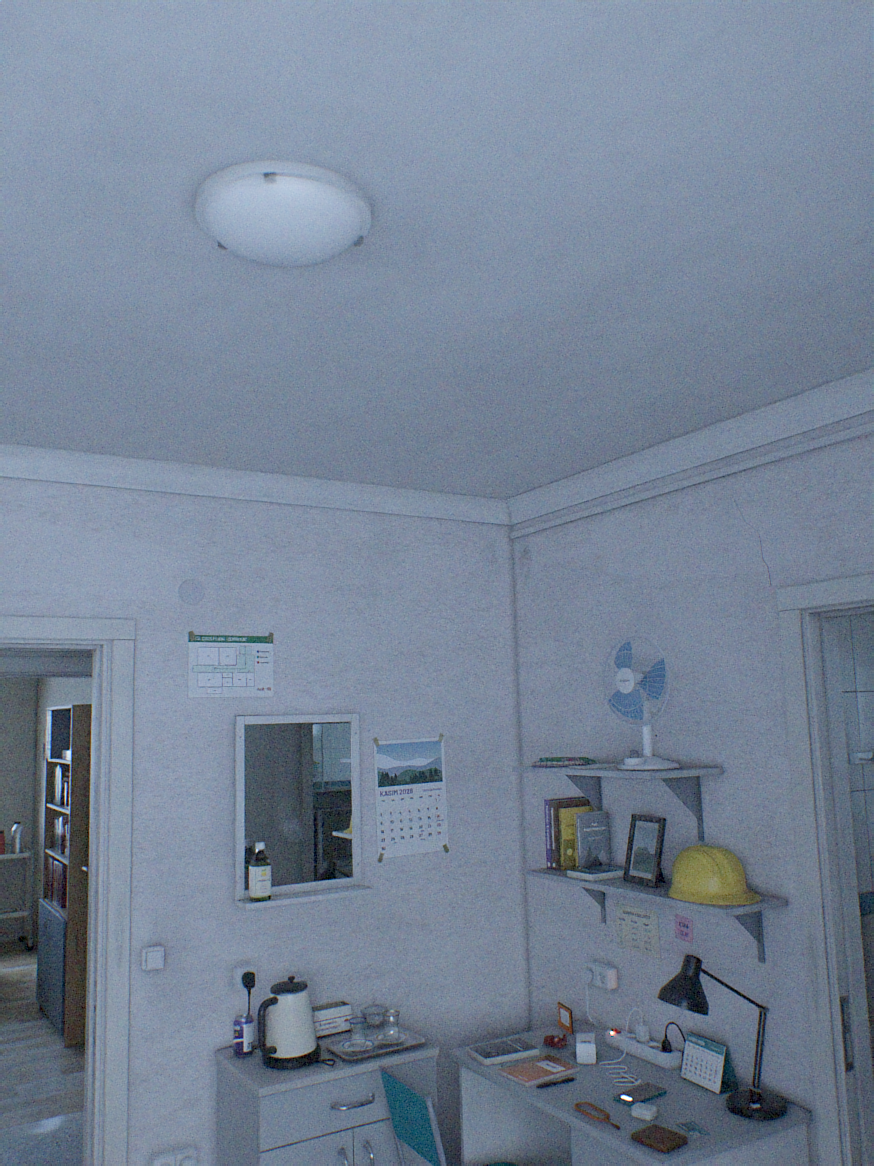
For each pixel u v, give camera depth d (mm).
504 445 3138
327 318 2111
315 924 3361
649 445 3185
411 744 3642
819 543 2719
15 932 8546
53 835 6547
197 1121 3078
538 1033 3351
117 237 1737
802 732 2725
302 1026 2966
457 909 3655
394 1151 2978
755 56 1303
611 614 3456
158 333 2166
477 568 3899
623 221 1730
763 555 2886
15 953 8074
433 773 3675
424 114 1408
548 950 3678
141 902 3075
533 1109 3314
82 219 1672
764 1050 2803
